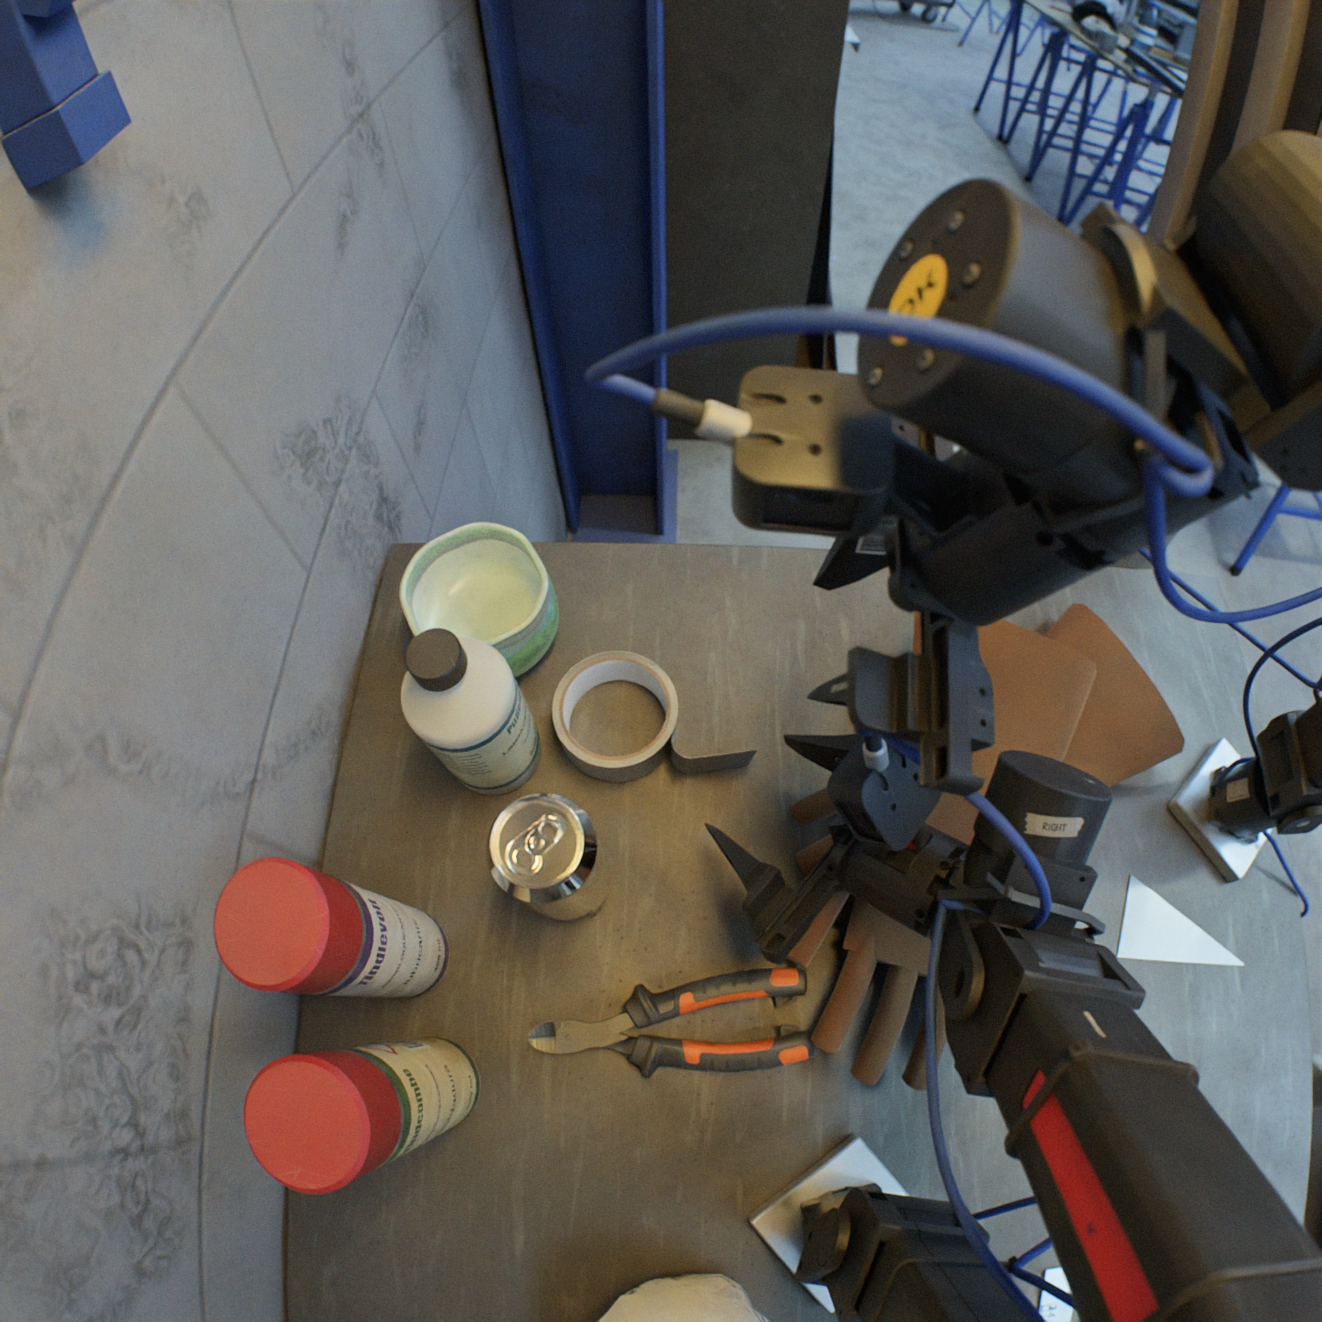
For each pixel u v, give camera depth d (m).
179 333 0.316
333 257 0.476
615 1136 0.418
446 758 0.448
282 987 0.280
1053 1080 0.188
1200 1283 0.088
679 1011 0.438
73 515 0.259
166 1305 0.242
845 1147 0.398
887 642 0.577
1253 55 0.298
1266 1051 0.406
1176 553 1.702
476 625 0.573
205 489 0.361
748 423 0.196
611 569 0.612
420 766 0.536
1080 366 0.127
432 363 0.725
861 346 0.170
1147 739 0.496
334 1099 0.258
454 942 0.477
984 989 0.261
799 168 1.148
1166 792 0.511
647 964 0.470
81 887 0.263
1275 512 1.484
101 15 0.177
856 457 0.191
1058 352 0.125
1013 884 0.295
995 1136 0.405
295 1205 0.387
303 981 0.285
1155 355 0.121
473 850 0.507
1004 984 0.245
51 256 0.212
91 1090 0.244
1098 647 0.528
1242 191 0.110
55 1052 0.227
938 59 3.535
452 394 0.802
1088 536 0.179
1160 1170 0.128
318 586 0.512
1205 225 0.128
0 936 0.208
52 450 0.240
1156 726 0.498
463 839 0.511
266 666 0.441
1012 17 2.400
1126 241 0.119
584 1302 0.364
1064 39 2.125
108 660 0.289
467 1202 0.396
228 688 0.397
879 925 0.435
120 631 0.298
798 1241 0.369
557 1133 0.419
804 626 0.585
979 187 0.128
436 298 0.714
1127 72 1.705
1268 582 1.661
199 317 0.331
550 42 0.795
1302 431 0.114
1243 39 0.299
